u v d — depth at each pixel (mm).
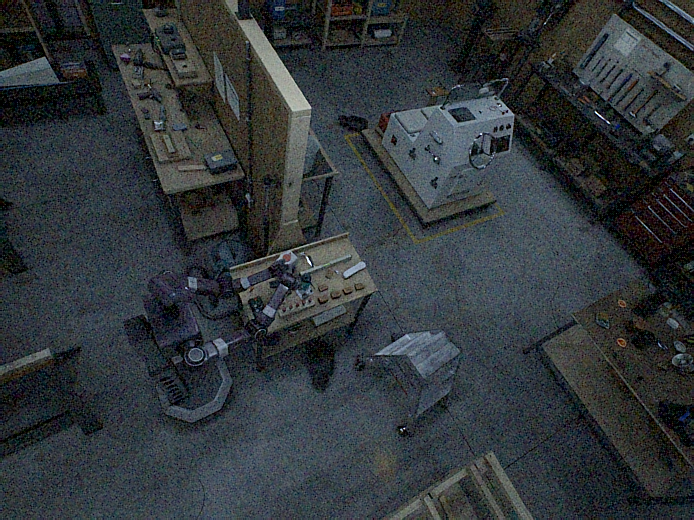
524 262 4305
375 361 2996
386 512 2773
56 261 3241
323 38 5489
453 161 3652
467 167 3823
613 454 3150
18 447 2541
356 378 3238
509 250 4354
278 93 1876
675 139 4364
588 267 4465
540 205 4864
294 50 5550
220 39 2484
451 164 3678
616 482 3223
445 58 6293
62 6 4333
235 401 2955
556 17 4947
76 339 2956
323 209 3566
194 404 2650
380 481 2870
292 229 2576
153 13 3295
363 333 3464
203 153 3000
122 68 3315
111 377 2868
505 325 3816
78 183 3678
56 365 2634
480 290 3979
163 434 2746
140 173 3884
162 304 1662
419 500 2361
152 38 3229
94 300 3137
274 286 2580
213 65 2854
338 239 2894
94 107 4219
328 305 2601
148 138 2967
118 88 4443
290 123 1856
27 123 3924
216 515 2565
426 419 3177
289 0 5308
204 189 3670
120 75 4562
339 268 2772
